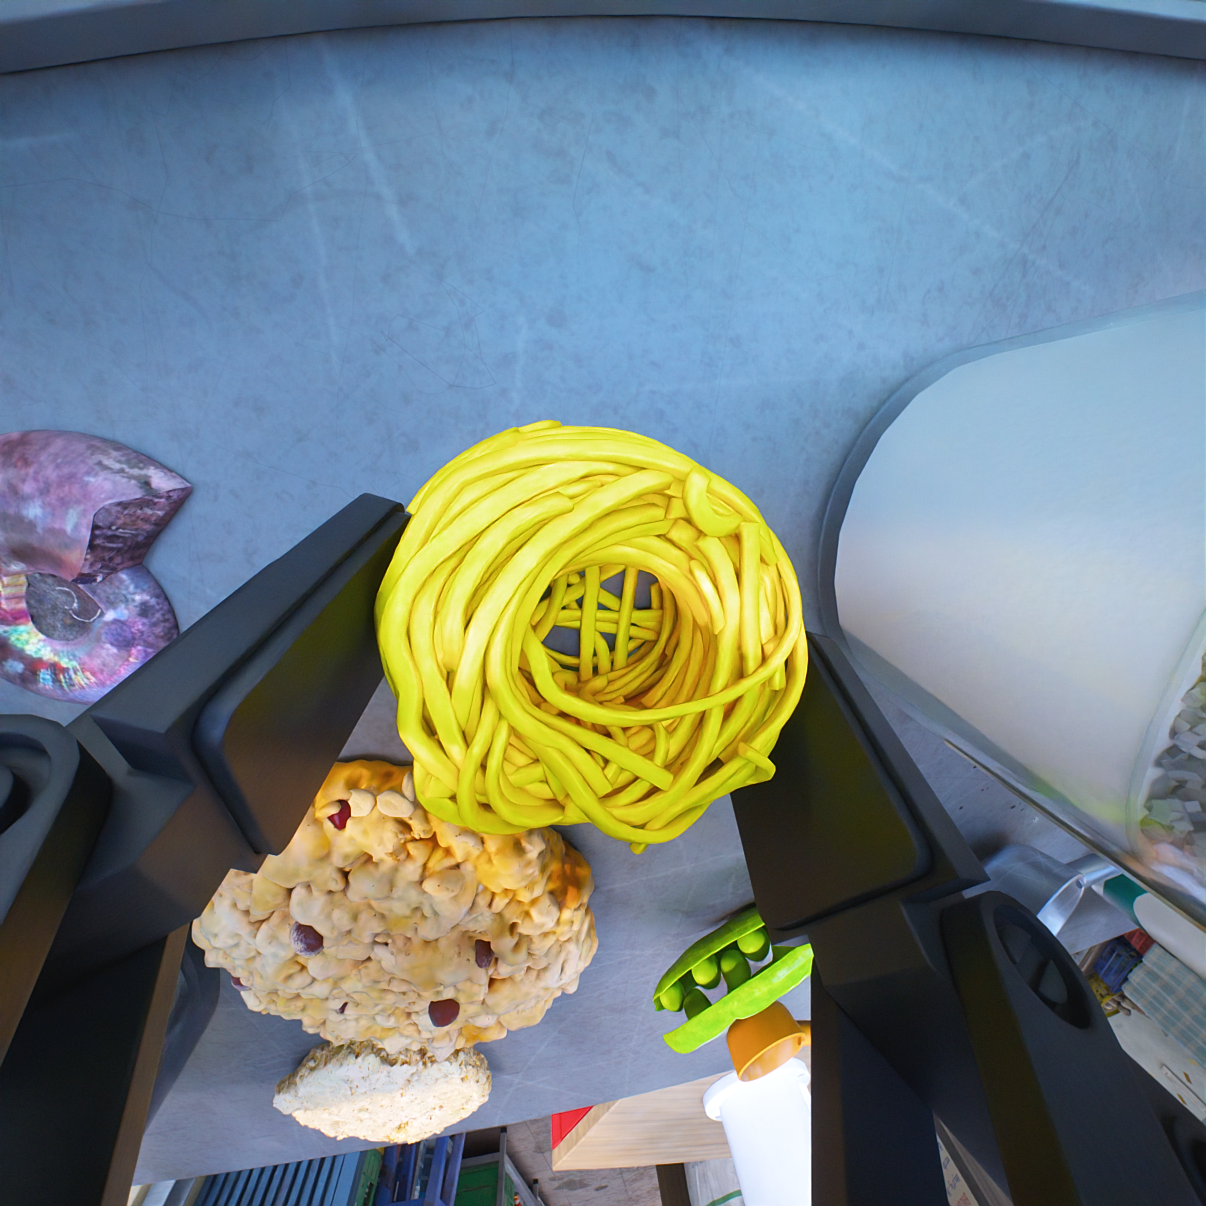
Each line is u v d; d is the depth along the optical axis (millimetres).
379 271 56
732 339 66
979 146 60
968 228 64
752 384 69
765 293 64
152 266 52
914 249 64
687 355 66
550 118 53
